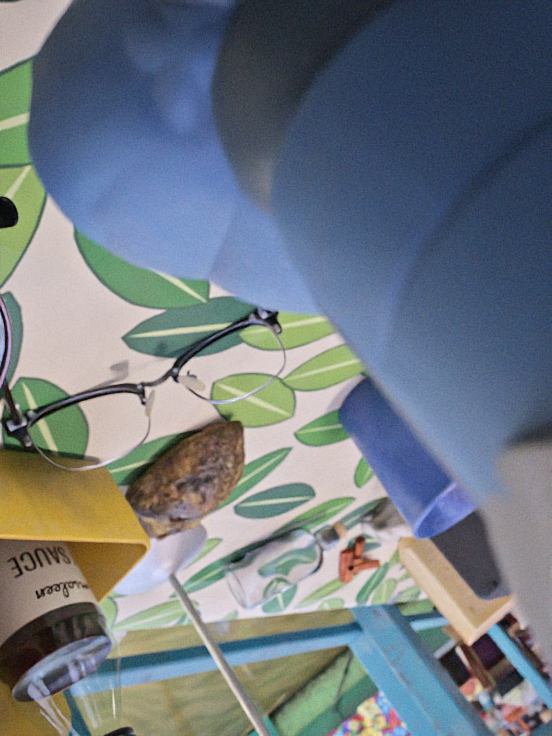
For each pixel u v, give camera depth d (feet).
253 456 1.677
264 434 1.636
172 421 1.405
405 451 1.602
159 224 0.186
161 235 0.188
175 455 1.428
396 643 6.200
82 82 0.176
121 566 1.306
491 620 2.605
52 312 1.054
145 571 1.692
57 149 0.183
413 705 6.133
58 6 0.772
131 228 0.189
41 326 1.061
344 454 1.946
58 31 0.184
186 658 4.506
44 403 1.175
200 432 1.464
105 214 0.188
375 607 6.346
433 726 5.938
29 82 0.810
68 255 1.001
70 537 1.121
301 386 1.583
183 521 1.522
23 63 0.793
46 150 0.185
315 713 21.830
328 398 1.687
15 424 1.130
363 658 6.412
